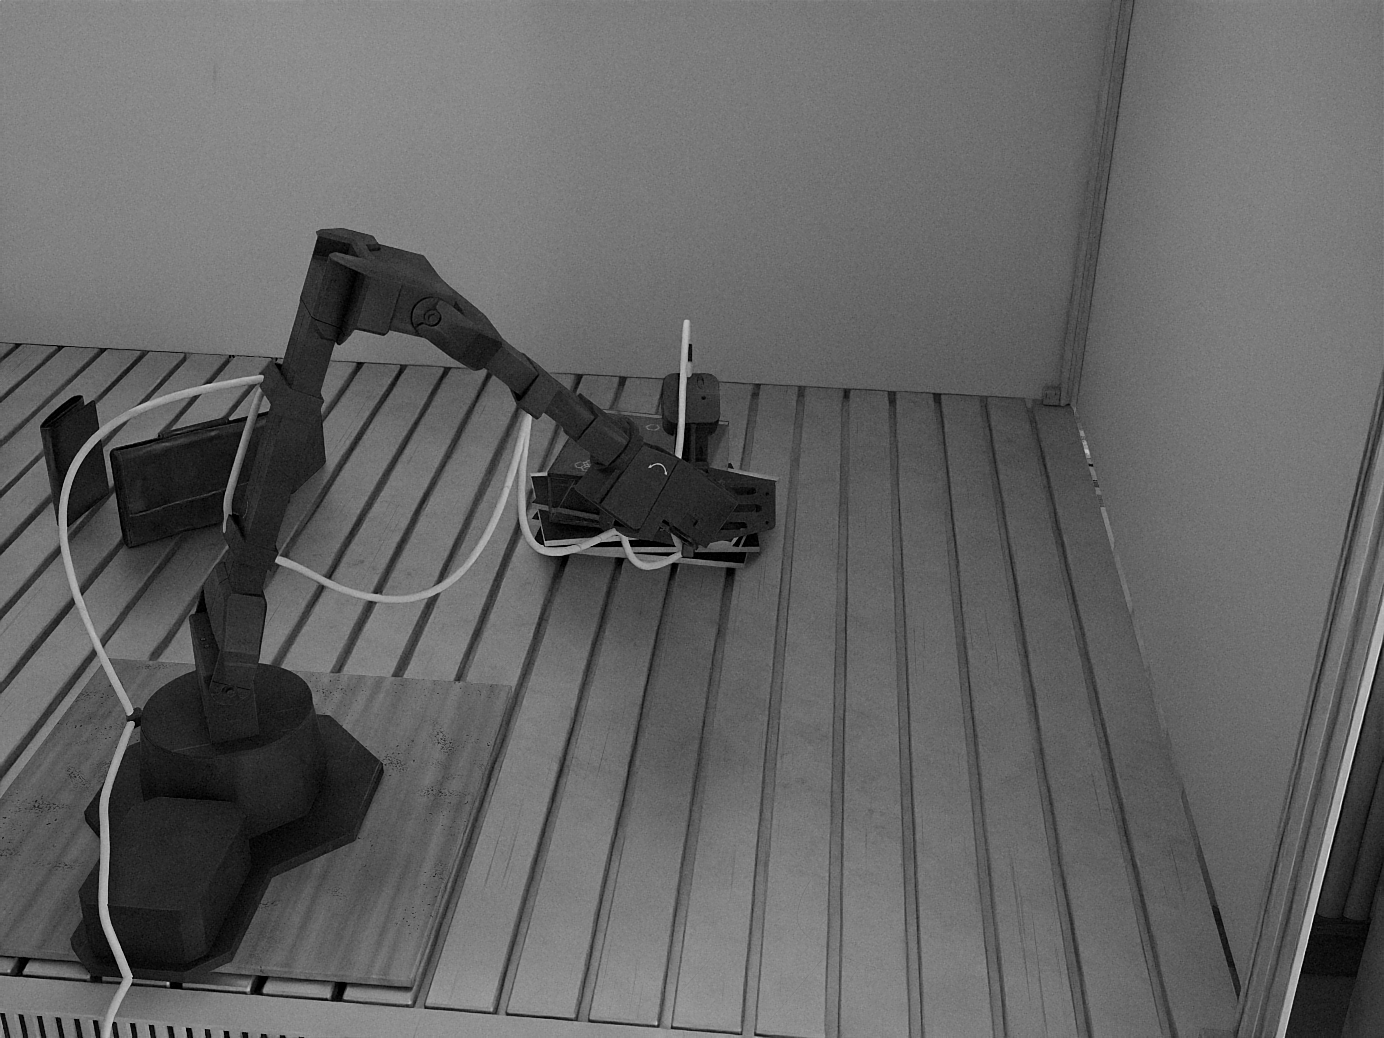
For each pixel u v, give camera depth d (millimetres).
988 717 1406
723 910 1185
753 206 1930
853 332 1990
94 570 1601
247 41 1897
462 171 1943
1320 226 1049
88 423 1686
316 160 1954
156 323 2071
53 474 1647
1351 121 1000
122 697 1229
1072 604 1599
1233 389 1242
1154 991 1139
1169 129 1538
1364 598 901
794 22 1830
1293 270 1103
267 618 1526
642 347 2024
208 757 1185
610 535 1290
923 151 1882
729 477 1420
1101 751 1386
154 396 1965
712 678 1473
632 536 1290
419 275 1129
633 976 1125
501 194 1952
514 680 1442
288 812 1233
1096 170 1854
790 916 1181
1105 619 1552
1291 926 1003
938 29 1819
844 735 1380
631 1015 1093
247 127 1944
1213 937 1171
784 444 1879
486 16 1859
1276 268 1145
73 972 1120
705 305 1991
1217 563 1258
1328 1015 2378
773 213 1931
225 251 2018
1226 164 1308
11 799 1270
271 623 1519
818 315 1984
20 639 1487
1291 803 969
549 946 1150
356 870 1203
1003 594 1589
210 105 1936
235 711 1193
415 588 1579
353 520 1698
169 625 1512
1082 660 1510
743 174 1914
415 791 1287
